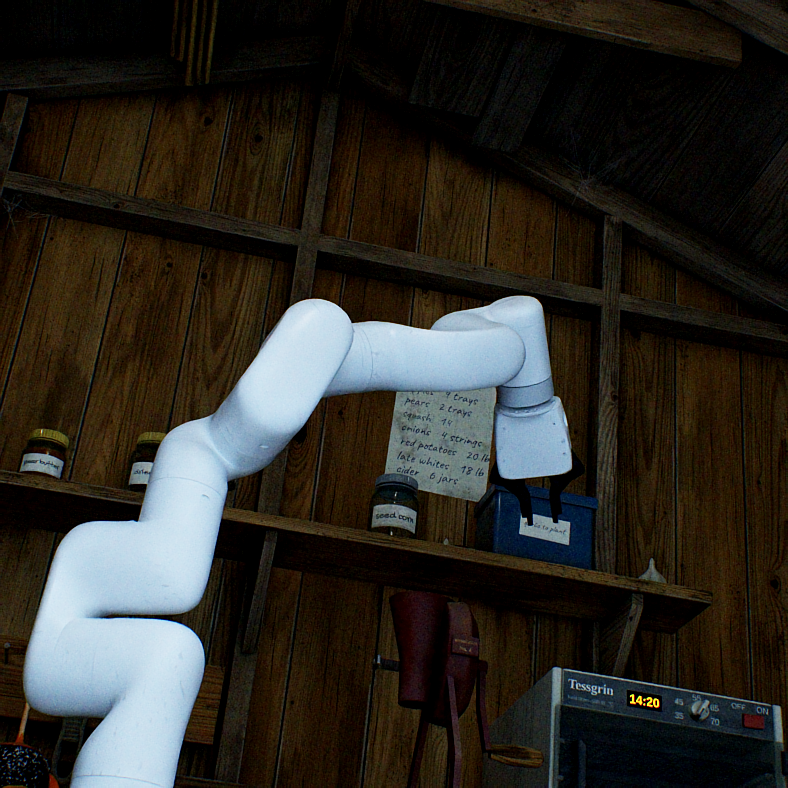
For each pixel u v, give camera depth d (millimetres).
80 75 2641
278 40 2777
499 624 2370
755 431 2654
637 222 2750
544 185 2773
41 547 2271
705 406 2657
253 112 2760
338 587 2341
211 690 2144
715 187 2656
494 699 2308
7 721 2139
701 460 2600
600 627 2330
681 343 2713
